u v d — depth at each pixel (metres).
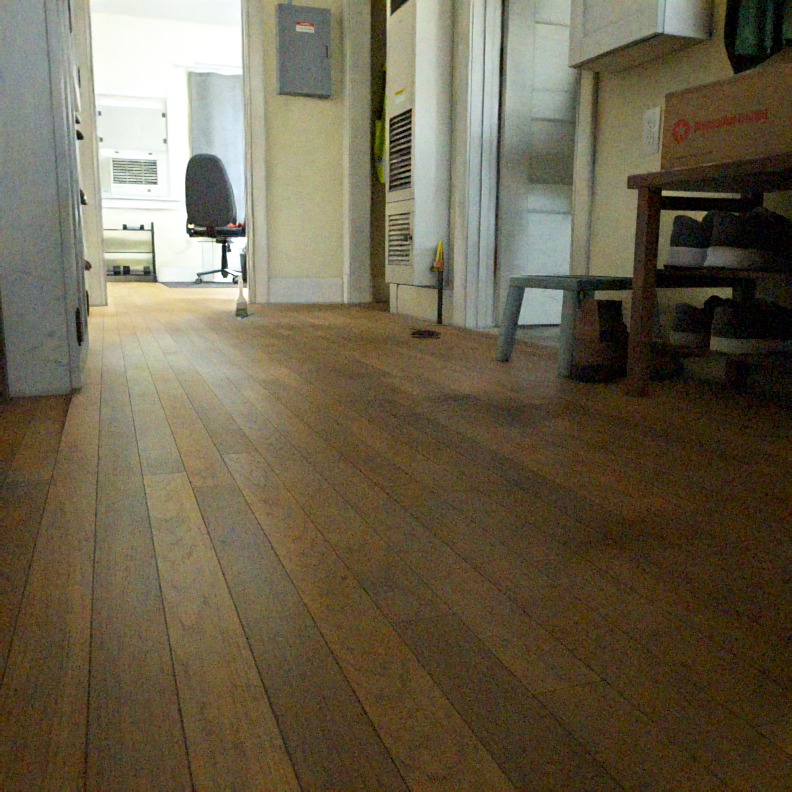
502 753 0.473
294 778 0.450
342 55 4.576
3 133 1.533
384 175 4.705
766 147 1.342
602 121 2.283
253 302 4.650
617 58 2.047
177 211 8.059
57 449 1.197
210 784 0.445
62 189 1.588
